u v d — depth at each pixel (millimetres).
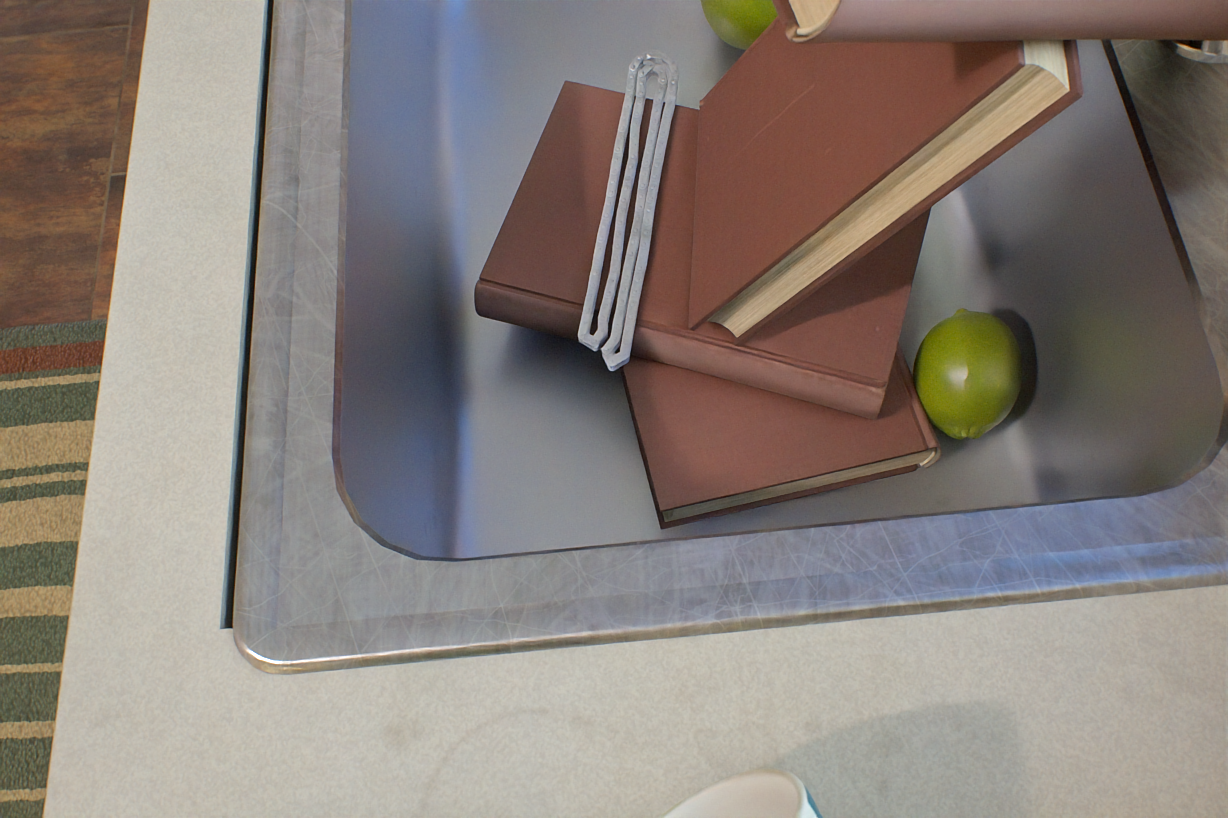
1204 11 431
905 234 639
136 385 476
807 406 631
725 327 618
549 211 657
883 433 622
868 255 634
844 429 624
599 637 418
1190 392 479
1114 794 389
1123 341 534
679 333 621
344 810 398
